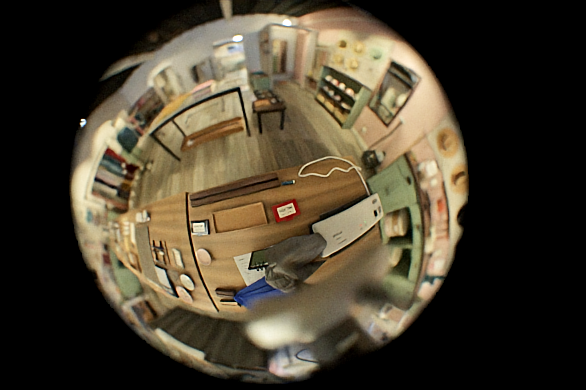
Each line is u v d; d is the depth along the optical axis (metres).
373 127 1.092
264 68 1.986
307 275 0.163
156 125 0.684
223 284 0.228
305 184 0.344
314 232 0.247
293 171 0.361
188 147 1.526
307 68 1.644
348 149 1.501
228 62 3.429
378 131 1.017
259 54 1.649
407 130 0.411
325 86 1.659
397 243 0.554
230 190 0.327
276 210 0.305
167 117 0.706
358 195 0.323
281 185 0.345
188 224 0.308
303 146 1.502
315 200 0.325
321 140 1.553
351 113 1.272
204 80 2.028
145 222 0.285
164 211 0.314
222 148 1.529
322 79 1.395
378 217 0.227
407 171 0.447
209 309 0.166
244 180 0.326
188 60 0.950
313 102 2.048
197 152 1.536
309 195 0.331
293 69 2.371
